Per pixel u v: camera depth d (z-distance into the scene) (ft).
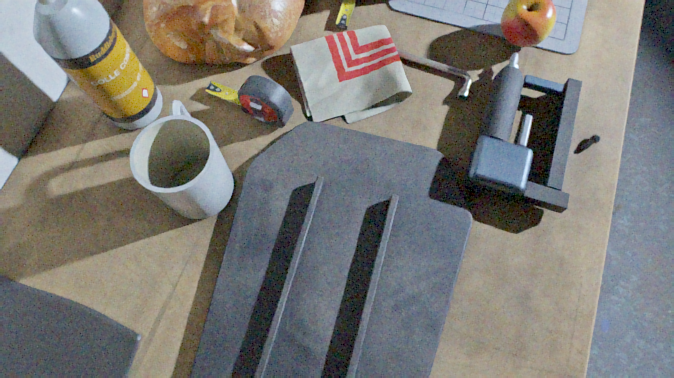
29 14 1.677
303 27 2.001
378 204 1.667
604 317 4.360
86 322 1.587
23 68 1.723
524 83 1.794
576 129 1.790
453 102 1.848
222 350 1.507
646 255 4.552
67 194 1.761
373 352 1.491
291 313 1.542
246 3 1.749
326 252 1.611
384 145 1.748
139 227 1.706
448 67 1.876
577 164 1.739
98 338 1.567
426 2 2.018
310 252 1.613
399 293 1.554
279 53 1.957
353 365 1.436
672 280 4.459
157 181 1.628
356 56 1.893
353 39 1.896
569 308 1.557
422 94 1.866
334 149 1.748
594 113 1.812
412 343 1.497
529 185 1.624
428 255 1.596
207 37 1.812
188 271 1.642
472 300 1.577
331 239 1.627
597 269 1.600
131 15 2.055
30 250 1.687
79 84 1.560
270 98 1.672
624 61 1.892
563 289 1.580
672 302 4.387
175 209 1.617
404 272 1.578
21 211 1.742
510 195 1.627
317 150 1.749
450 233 1.621
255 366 1.487
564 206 1.592
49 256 1.677
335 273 1.584
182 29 1.788
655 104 5.138
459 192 1.673
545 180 1.653
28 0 1.656
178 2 1.731
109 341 1.562
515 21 1.783
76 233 1.705
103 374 1.521
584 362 1.496
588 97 1.838
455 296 1.583
